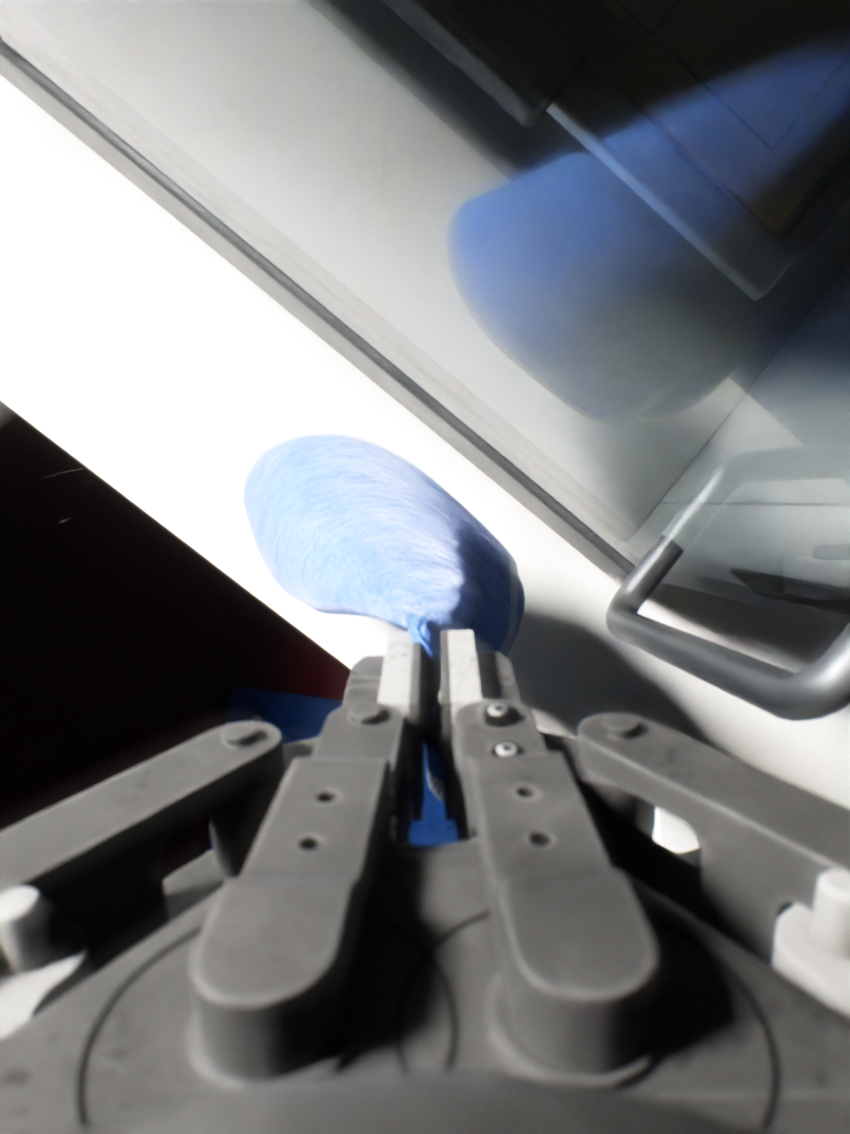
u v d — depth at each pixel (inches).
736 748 19.30
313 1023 2.49
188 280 17.08
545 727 18.72
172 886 4.56
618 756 4.33
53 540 51.07
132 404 17.15
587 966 2.49
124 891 3.85
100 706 52.18
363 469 11.98
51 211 16.67
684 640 8.99
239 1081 2.46
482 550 11.61
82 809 3.97
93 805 4.00
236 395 17.38
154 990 2.88
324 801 3.72
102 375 17.03
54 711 51.88
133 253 16.92
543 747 4.45
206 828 53.56
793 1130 2.29
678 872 4.56
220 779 4.25
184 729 52.90
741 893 3.81
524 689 18.60
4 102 16.40
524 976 2.49
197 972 2.51
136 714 52.48
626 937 2.61
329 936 2.66
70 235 16.75
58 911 3.58
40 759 52.01
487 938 3.09
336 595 7.82
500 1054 2.57
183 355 17.19
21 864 3.55
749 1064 2.51
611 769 4.38
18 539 50.82
